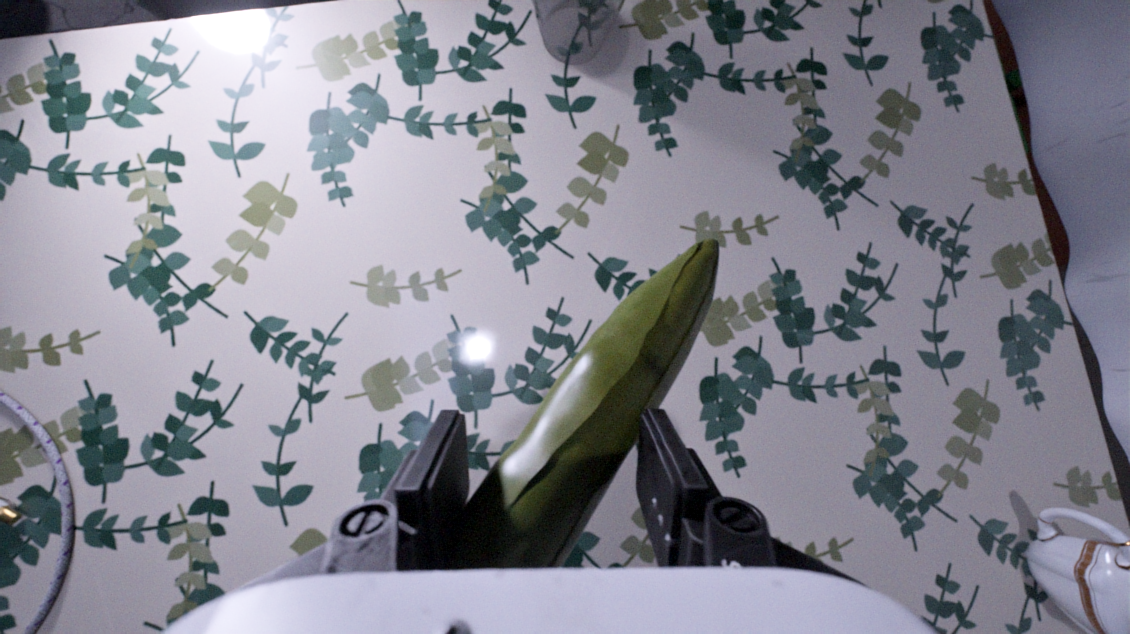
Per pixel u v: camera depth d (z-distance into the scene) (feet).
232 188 1.096
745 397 1.138
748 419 1.134
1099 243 1.176
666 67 1.207
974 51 1.279
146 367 1.044
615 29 1.207
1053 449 1.184
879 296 1.189
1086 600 0.989
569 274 1.136
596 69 1.192
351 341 1.082
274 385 1.060
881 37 1.262
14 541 0.991
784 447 1.133
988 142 1.255
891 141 1.234
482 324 1.108
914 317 1.191
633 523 1.090
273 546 1.028
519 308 1.119
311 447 1.053
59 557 0.978
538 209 1.146
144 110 1.098
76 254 1.056
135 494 1.017
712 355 1.142
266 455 1.045
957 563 1.137
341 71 1.143
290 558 1.028
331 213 1.107
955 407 1.176
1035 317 1.216
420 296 1.104
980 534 1.149
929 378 1.178
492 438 1.085
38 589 0.986
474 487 1.071
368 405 1.071
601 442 0.394
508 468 0.380
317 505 1.043
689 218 1.172
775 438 1.134
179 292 1.065
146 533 1.012
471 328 1.106
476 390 1.093
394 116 1.141
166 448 1.031
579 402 0.411
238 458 1.040
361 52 1.151
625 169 1.172
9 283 1.040
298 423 1.056
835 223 1.200
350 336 1.083
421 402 1.081
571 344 1.119
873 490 1.139
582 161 1.166
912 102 1.250
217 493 1.030
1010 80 2.401
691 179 1.182
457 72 1.164
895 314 1.188
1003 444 1.176
